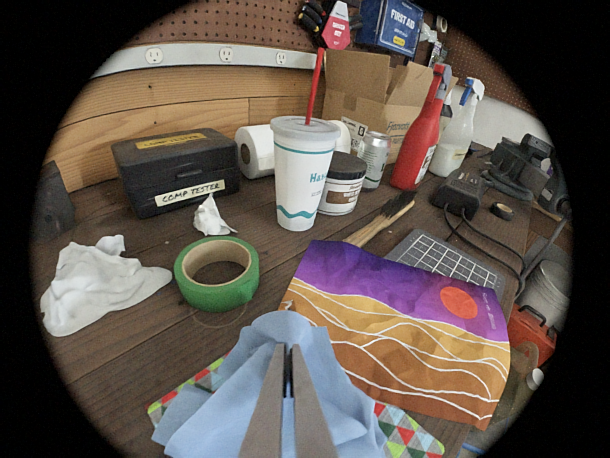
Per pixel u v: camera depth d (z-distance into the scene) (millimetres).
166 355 222
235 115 602
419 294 316
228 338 245
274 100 657
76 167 410
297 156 308
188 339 238
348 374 227
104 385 190
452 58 1123
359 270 339
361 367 234
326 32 580
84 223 358
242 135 482
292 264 339
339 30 602
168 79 447
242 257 315
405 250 388
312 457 65
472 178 557
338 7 552
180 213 405
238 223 400
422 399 214
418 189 594
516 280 365
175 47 398
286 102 688
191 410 181
